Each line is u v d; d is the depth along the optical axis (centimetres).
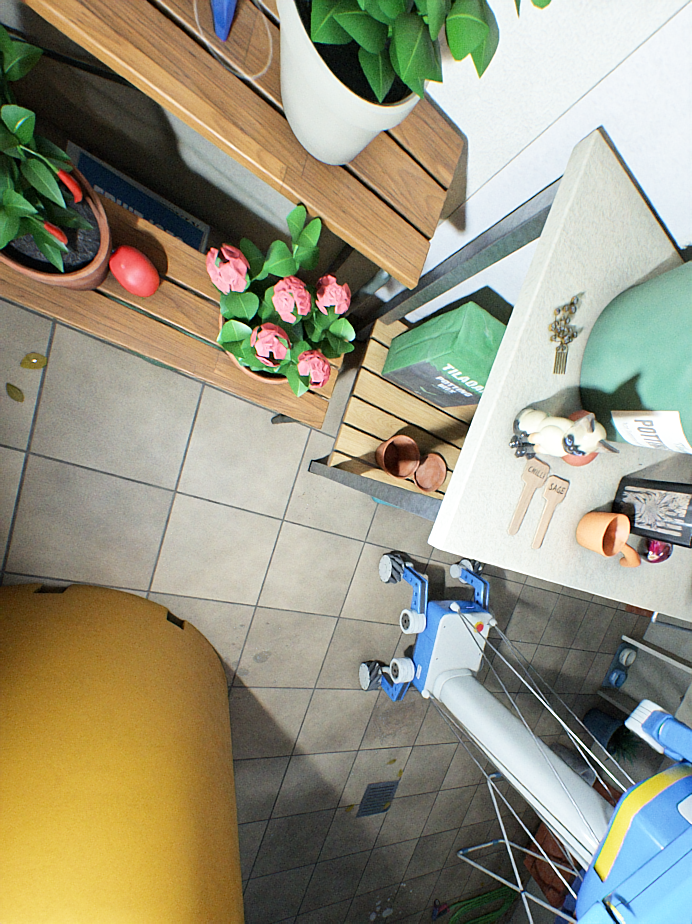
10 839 43.4
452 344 73.4
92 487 97.9
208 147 68.6
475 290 82.4
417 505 59.2
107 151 80.0
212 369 66.7
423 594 130.2
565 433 43.0
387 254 49.0
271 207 79.1
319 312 52.6
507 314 87.1
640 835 63.8
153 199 86.6
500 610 188.3
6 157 34.4
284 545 126.5
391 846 202.2
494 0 36.4
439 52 29.0
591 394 51.5
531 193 55.0
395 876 212.0
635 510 61.1
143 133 71.0
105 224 46.4
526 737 105.7
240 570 122.0
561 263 45.7
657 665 259.0
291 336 52.0
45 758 53.8
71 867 44.3
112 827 51.1
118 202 84.1
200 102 36.9
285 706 145.1
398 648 163.7
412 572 138.0
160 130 68.7
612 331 47.3
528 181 53.4
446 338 75.9
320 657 146.2
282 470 119.2
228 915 58.9
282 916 178.1
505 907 290.0
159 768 64.8
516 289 77.3
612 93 40.3
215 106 37.5
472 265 64.9
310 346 56.0
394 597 154.7
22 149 32.9
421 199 49.0
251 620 128.7
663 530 57.7
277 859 166.1
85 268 46.7
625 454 62.4
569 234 45.0
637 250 50.8
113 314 58.6
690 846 38.7
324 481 126.6
